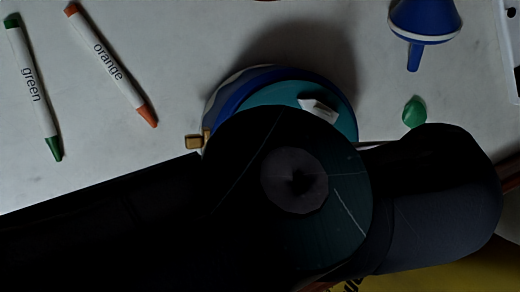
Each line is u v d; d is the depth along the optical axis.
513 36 0.370
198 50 0.314
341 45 0.342
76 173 0.311
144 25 0.300
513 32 0.369
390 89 0.363
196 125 0.326
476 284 0.362
